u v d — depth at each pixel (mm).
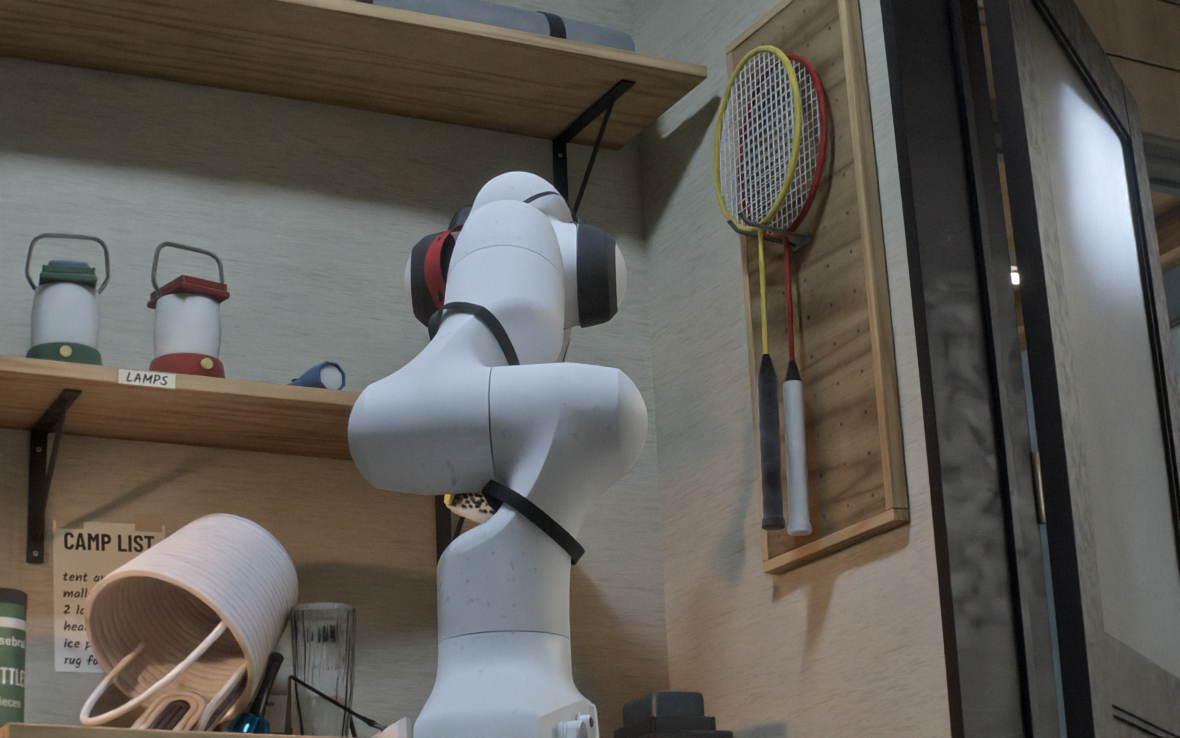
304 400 2551
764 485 2552
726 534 2841
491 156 3072
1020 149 2601
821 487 2595
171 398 2516
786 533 2658
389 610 2779
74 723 2537
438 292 2028
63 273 2518
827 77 2683
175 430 2647
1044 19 2937
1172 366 3324
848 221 2603
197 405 2548
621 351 3072
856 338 2560
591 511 2967
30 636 2545
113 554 2627
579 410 1746
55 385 2447
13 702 2387
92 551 2615
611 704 2887
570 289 2043
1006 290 2547
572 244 2052
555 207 2137
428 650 2787
